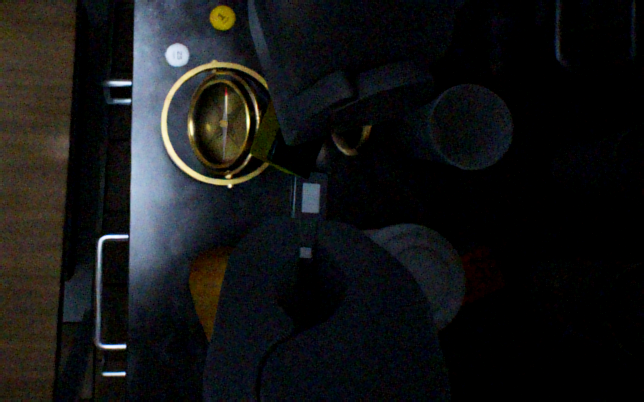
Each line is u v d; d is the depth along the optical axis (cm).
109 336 131.3
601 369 48.0
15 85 48.2
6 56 48.4
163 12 47.2
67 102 48.5
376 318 14.5
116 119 136.2
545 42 47.2
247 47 47.6
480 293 44.8
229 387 12.6
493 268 45.1
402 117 48.4
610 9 50.3
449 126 47.2
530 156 49.2
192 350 44.9
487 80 49.5
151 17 47.1
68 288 117.0
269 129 37.8
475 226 48.1
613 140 42.8
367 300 15.2
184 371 44.7
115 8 135.8
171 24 47.2
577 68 46.0
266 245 18.5
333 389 12.4
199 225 45.8
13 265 46.8
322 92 19.3
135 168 45.8
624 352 38.7
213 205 46.1
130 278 44.9
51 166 47.9
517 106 49.5
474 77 49.4
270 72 24.6
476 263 45.0
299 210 45.5
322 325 14.3
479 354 47.1
